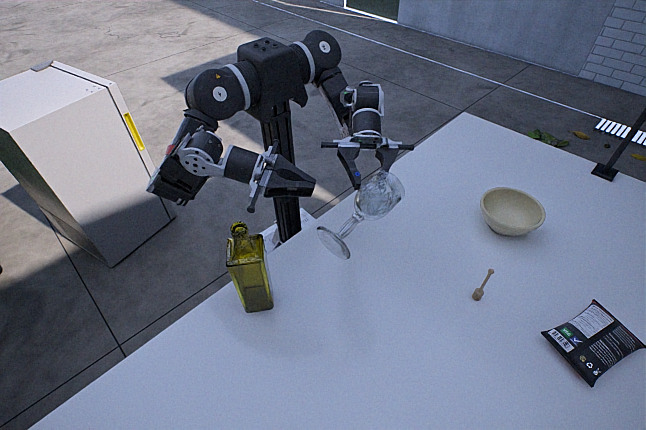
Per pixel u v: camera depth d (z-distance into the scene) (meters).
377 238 0.958
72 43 4.209
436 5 4.003
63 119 1.427
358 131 0.672
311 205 2.217
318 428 0.646
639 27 2.890
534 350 0.738
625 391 0.680
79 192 1.592
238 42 4.137
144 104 3.151
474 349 0.742
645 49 2.932
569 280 0.855
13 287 1.834
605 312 0.754
